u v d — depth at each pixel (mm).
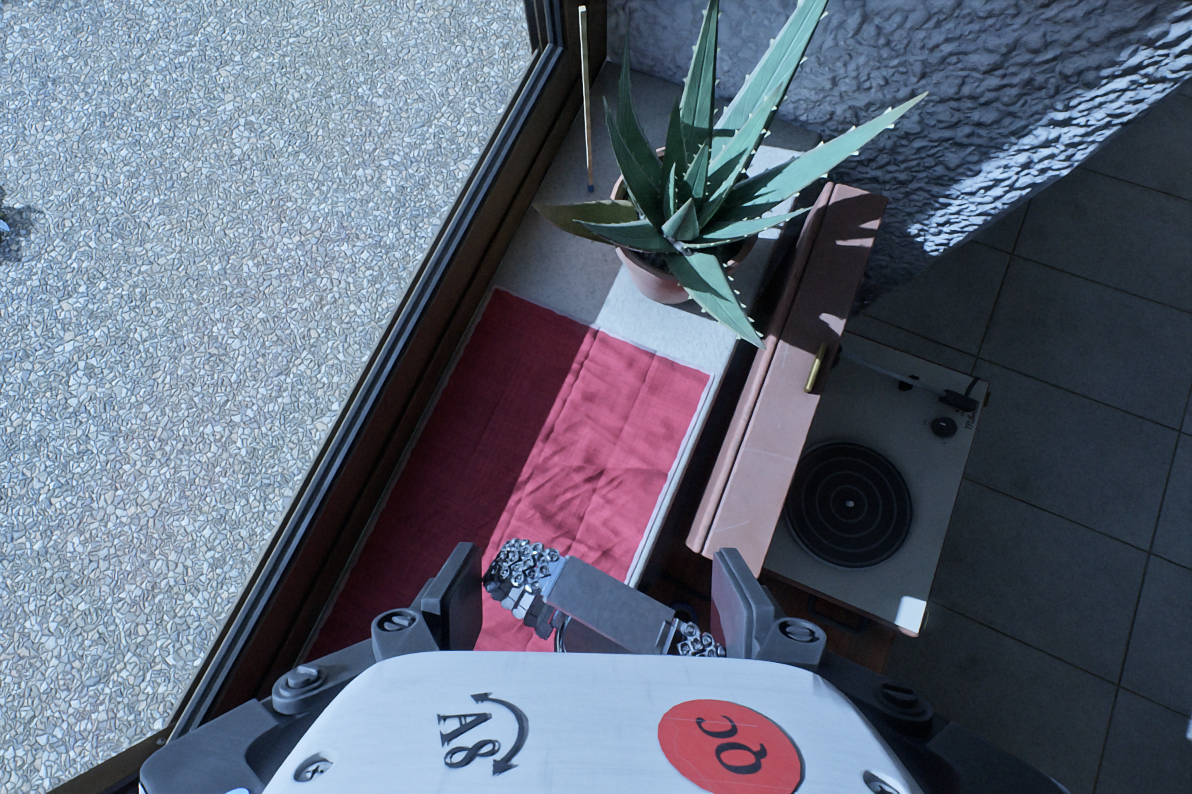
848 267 451
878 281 727
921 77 439
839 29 431
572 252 514
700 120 381
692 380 481
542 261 513
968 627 1259
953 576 1284
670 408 477
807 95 499
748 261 504
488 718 82
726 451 439
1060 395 1362
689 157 401
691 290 356
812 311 445
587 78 380
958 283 1437
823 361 435
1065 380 1370
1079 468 1323
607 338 492
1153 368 1366
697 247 386
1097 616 1253
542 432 476
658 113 542
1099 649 1239
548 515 462
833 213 464
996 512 1310
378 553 462
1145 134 1501
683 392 479
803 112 519
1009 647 1247
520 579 153
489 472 472
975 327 1409
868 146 523
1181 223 1443
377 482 454
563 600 147
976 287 1432
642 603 149
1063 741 1204
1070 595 1265
